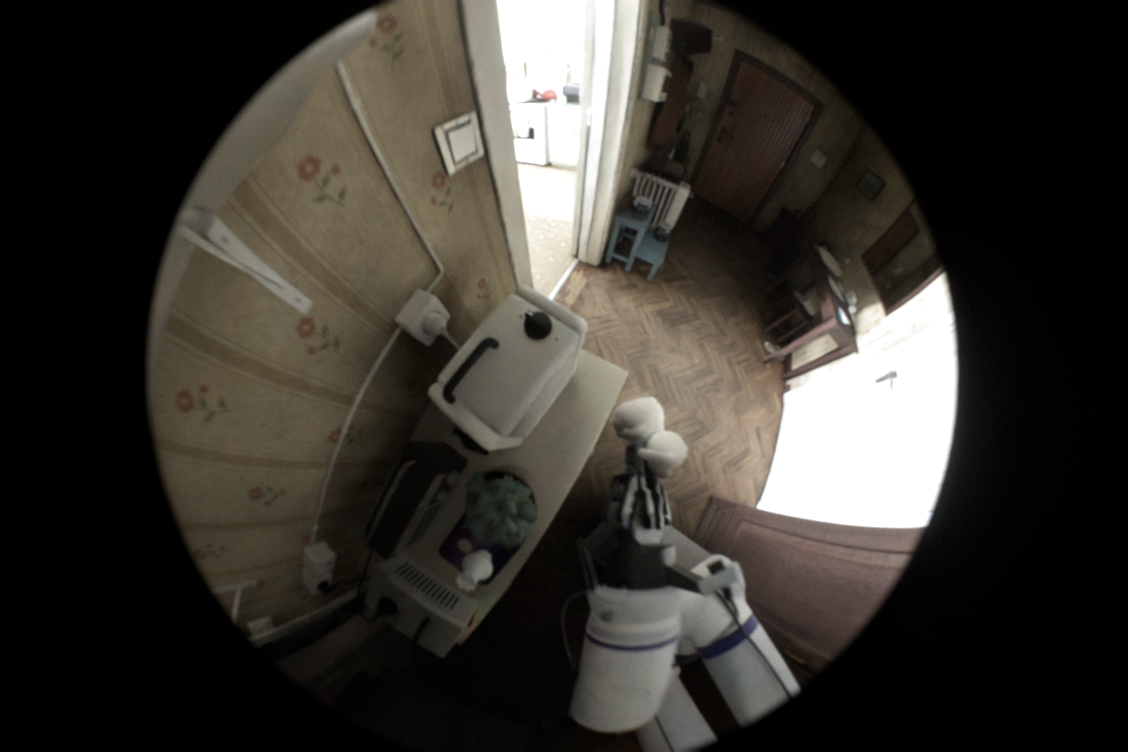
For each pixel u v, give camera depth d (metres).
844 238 0.588
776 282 1.350
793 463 0.906
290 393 0.165
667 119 0.755
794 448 0.954
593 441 0.475
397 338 0.331
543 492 0.445
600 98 0.496
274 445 0.144
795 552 0.334
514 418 0.264
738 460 1.152
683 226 1.773
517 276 0.598
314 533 0.210
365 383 0.293
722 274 1.594
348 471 0.305
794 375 1.175
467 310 0.488
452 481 0.377
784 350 1.102
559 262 1.603
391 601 0.245
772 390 1.279
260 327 0.104
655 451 0.225
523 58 0.920
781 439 1.123
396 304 0.297
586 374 0.518
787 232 1.288
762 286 1.577
